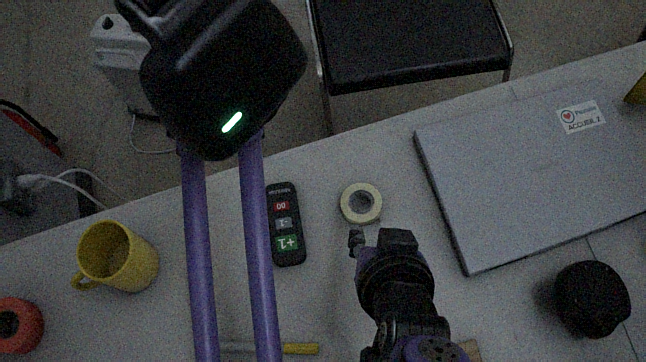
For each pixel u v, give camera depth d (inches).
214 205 27.51
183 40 9.07
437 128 27.29
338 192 27.24
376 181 27.30
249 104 10.21
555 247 25.13
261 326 13.13
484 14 44.27
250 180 14.00
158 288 25.99
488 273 24.97
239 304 25.39
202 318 13.22
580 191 25.29
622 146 26.03
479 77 62.49
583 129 26.60
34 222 44.69
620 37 63.43
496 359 23.34
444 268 25.26
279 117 62.47
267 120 11.07
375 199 26.13
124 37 51.60
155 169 61.19
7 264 27.11
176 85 9.01
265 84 10.32
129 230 23.76
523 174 25.92
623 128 26.42
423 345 12.24
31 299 26.21
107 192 60.56
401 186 27.09
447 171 26.32
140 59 52.68
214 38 9.16
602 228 24.83
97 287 26.23
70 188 55.07
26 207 41.44
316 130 61.40
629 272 24.22
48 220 47.61
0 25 73.67
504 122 27.12
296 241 25.69
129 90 57.63
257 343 13.12
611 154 25.91
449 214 25.46
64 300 26.07
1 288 26.57
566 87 27.67
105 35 52.00
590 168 25.72
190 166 14.16
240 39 9.53
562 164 25.94
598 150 26.06
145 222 27.45
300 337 24.55
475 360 23.01
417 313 15.24
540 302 24.16
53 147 61.32
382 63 43.01
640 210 24.59
